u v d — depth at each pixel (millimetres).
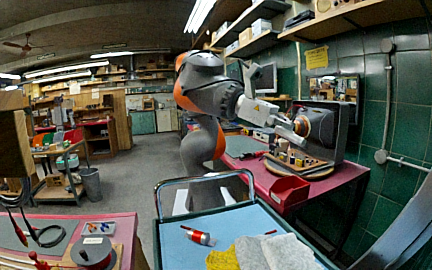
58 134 1843
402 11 414
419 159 513
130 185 2315
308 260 328
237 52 1882
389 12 469
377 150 755
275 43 1493
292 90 1422
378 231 695
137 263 382
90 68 5080
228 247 438
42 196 1476
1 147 89
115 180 2440
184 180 579
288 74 1440
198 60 405
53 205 1558
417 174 519
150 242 1289
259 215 578
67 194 1638
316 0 747
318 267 315
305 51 1201
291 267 299
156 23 3469
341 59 918
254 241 379
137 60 5869
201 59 407
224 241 462
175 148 4196
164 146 4389
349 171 808
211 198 885
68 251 272
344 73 918
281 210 591
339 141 774
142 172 2785
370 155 800
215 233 498
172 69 6022
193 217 581
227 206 623
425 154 483
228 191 1119
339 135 765
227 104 392
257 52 1860
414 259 424
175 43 4798
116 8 2306
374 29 649
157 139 5176
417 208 191
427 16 336
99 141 3852
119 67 5691
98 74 5178
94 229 385
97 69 5316
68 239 322
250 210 612
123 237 380
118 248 323
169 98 6532
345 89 859
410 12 390
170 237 476
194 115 819
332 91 952
